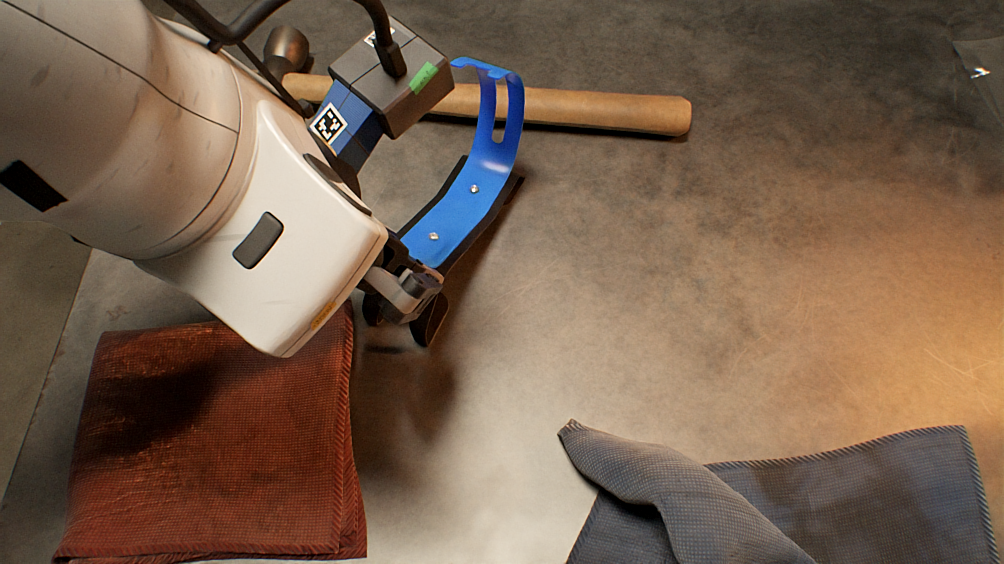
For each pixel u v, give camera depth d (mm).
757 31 672
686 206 569
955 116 613
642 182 583
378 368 503
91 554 429
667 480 401
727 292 529
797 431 474
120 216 246
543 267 543
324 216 268
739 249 548
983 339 505
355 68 347
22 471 470
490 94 544
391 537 444
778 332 511
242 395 488
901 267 537
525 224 563
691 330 513
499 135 612
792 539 436
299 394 487
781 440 471
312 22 690
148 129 229
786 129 609
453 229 524
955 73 639
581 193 578
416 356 507
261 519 444
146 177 239
